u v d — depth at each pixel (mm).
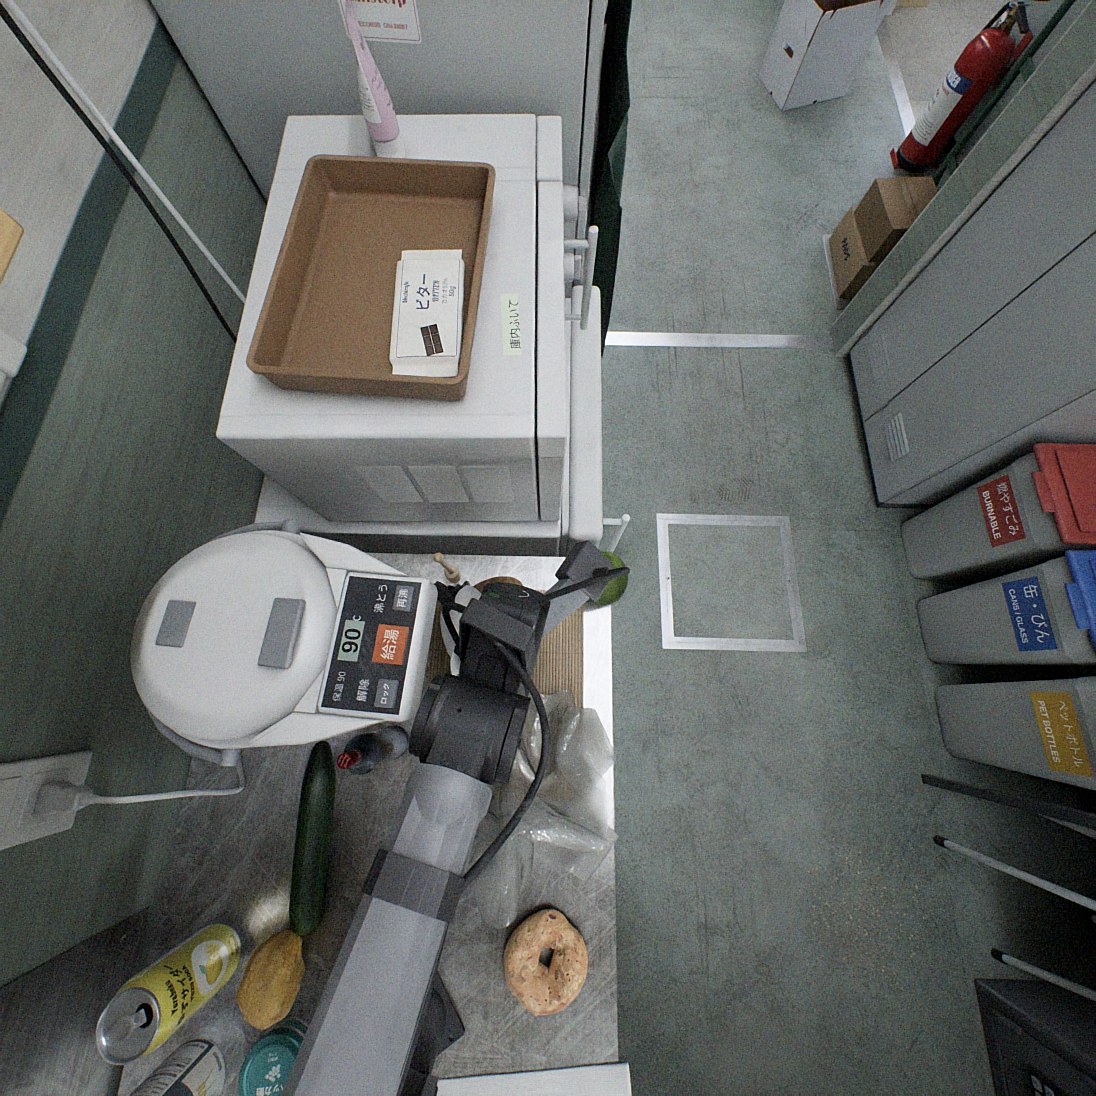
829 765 1364
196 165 594
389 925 243
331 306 478
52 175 425
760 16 2351
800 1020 1194
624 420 1695
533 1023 517
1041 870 1286
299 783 587
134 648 409
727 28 2325
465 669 362
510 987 509
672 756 1373
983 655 1250
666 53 2274
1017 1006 1107
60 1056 448
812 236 1938
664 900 1270
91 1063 479
